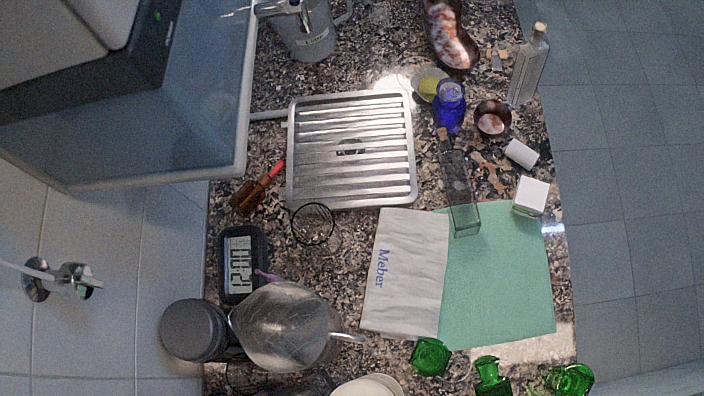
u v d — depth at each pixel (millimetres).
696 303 1393
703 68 1695
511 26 863
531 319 679
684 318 1385
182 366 677
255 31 464
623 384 1118
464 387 663
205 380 726
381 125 826
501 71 823
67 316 432
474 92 825
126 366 528
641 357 1377
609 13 1864
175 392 641
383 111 816
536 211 696
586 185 1626
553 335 666
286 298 688
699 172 1552
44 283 376
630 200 1575
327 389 695
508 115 771
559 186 1643
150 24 254
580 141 1686
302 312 740
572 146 1685
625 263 1503
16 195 372
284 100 880
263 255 757
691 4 1820
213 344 582
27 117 287
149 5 252
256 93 896
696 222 1491
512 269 711
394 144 792
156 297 632
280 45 928
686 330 1368
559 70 1801
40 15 191
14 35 201
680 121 1637
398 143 791
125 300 552
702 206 1506
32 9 185
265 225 802
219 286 745
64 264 374
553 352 657
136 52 241
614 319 1446
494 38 858
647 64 1748
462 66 846
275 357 650
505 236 731
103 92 269
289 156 813
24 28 197
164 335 583
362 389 490
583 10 1887
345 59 891
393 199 758
